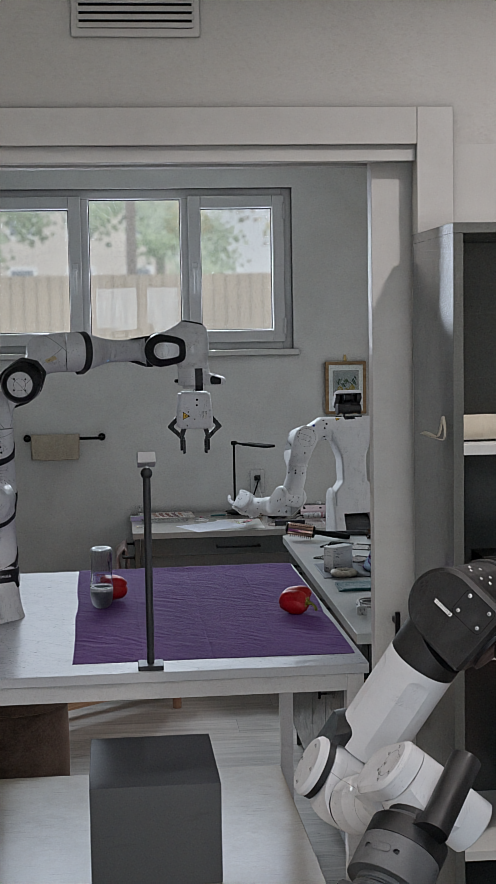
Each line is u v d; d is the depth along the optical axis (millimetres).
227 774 4463
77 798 4261
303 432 5923
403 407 2677
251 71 2556
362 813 1581
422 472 2559
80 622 3673
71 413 6875
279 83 2562
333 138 2566
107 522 6938
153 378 6897
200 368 3718
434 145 2585
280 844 3857
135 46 2533
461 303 2291
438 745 2482
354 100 2578
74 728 5789
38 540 6914
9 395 3617
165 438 6929
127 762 3755
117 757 3800
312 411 6986
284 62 2560
